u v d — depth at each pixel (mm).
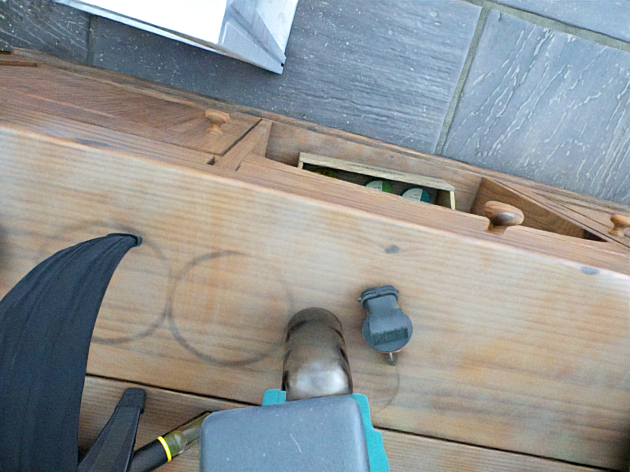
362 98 1093
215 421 64
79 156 267
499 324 316
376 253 295
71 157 267
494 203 412
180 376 317
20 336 181
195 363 315
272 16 891
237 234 286
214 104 1001
